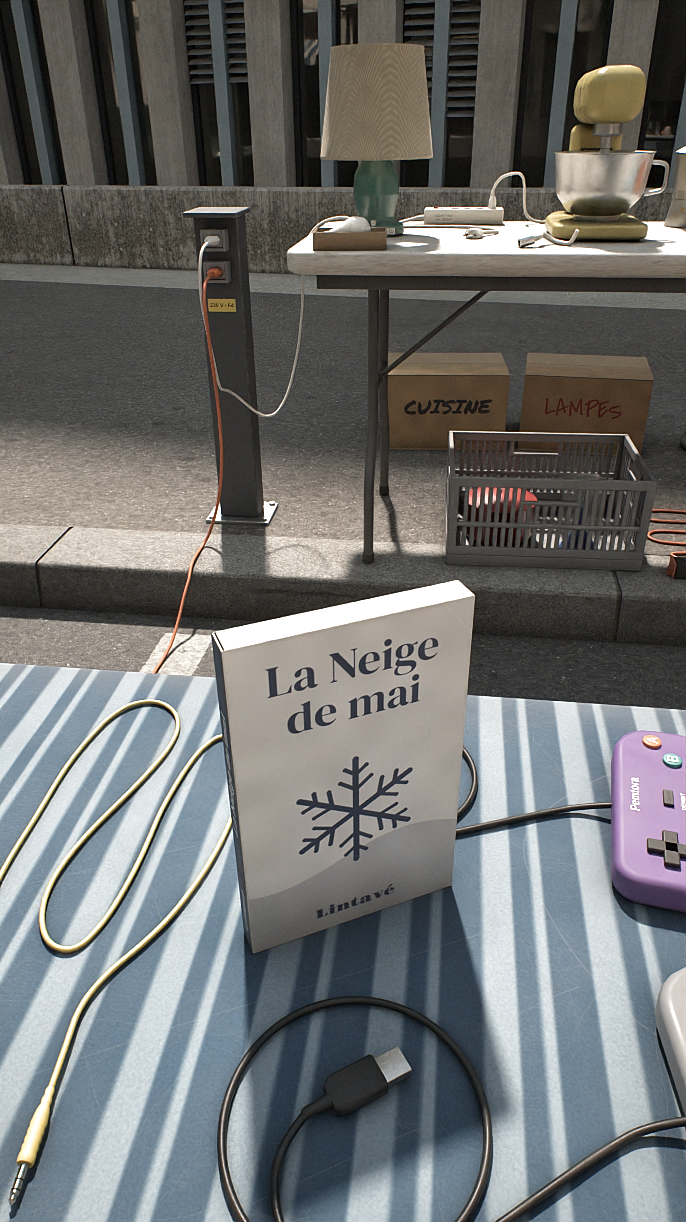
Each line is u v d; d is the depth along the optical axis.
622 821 0.452
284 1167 0.322
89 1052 0.363
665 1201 0.310
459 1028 0.371
